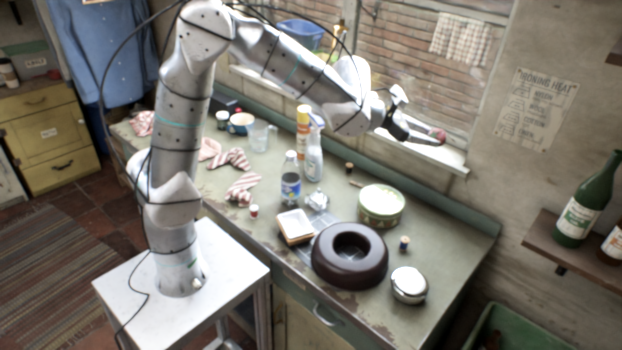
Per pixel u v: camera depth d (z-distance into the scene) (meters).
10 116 2.357
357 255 1.233
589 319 1.251
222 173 1.545
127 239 2.423
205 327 1.083
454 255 1.257
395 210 1.320
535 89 1.066
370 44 3.247
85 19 1.948
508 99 1.125
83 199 2.696
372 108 1.077
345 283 1.109
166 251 1.012
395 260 1.228
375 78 3.354
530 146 1.141
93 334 1.916
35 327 1.926
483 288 1.488
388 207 1.331
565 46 0.978
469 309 1.584
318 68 0.863
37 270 2.198
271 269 1.347
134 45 2.197
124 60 2.204
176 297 1.101
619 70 0.927
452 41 2.481
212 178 1.516
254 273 1.188
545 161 1.132
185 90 0.750
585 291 1.220
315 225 1.332
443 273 1.195
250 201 1.398
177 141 0.797
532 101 1.084
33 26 2.588
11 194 2.542
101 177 2.901
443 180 1.399
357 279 1.100
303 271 1.175
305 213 1.382
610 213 1.074
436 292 1.137
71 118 2.637
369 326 1.038
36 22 2.591
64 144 2.675
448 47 2.528
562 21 0.960
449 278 1.181
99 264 2.253
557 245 1.066
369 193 1.386
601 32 0.919
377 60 3.264
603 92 0.966
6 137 2.389
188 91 0.752
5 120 2.346
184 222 0.898
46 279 2.153
